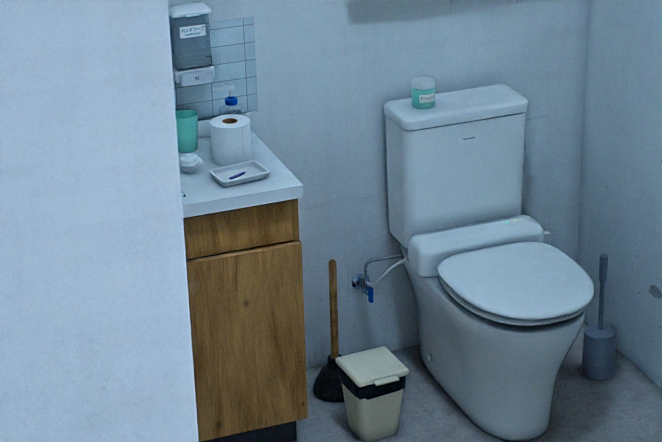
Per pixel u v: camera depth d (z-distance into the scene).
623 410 4.422
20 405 1.737
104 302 1.725
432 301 4.345
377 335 4.740
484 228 4.403
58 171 1.648
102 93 1.632
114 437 1.795
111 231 1.696
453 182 4.387
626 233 4.569
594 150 4.670
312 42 4.296
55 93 1.614
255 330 4.074
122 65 1.628
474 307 4.081
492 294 4.073
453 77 4.493
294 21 4.254
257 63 4.262
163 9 1.621
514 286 4.107
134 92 1.644
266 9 4.212
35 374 1.729
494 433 4.302
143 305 1.743
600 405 4.450
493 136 4.374
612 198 4.614
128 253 1.713
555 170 4.740
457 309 4.162
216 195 3.902
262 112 4.323
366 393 4.214
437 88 4.489
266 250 3.995
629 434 4.306
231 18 4.186
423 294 4.416
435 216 4.411
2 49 1.577
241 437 4.258
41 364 1.727
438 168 4.351
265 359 4.119
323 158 4.445
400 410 4.457
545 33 4.545
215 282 3.978
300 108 4.359
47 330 1.714
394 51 4.395
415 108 4.338
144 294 1.739
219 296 3.998
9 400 1.730
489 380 4.219
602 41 4.515
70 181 1.657
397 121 4.306
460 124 4.320
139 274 1.727
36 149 1.630
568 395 4.506
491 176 4.424
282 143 4.381
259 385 4.143
